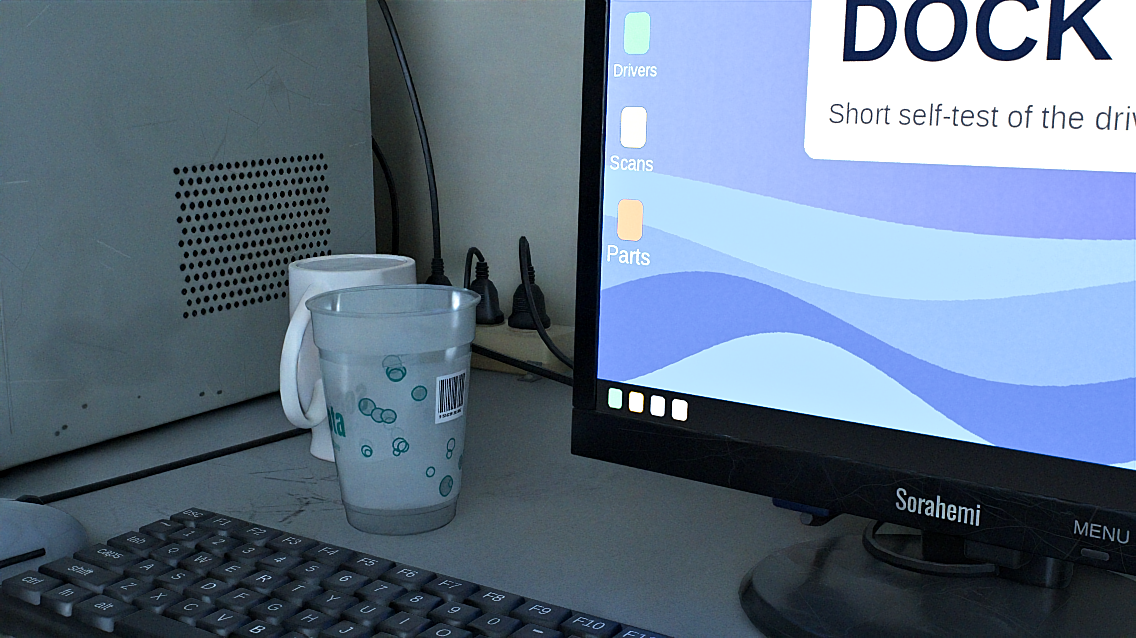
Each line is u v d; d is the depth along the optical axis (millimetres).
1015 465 591
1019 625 604
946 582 651
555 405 1056
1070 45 562
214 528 718
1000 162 584
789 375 656
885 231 619
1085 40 558
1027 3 571
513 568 725
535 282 1270
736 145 664
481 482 870
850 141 626
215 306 1014
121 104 928
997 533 596
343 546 761
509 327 1176
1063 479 578
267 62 1034
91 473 900
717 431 684
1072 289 569
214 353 1017
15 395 881
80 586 660
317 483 873
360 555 673
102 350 934
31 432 893
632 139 702
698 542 759
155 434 991
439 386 758
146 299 961
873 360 628
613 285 717
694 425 692
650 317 704
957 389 604
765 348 663
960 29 590
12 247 870
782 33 643
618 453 721
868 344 629
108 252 931
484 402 1068
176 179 973
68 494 848
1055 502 579
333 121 1099
